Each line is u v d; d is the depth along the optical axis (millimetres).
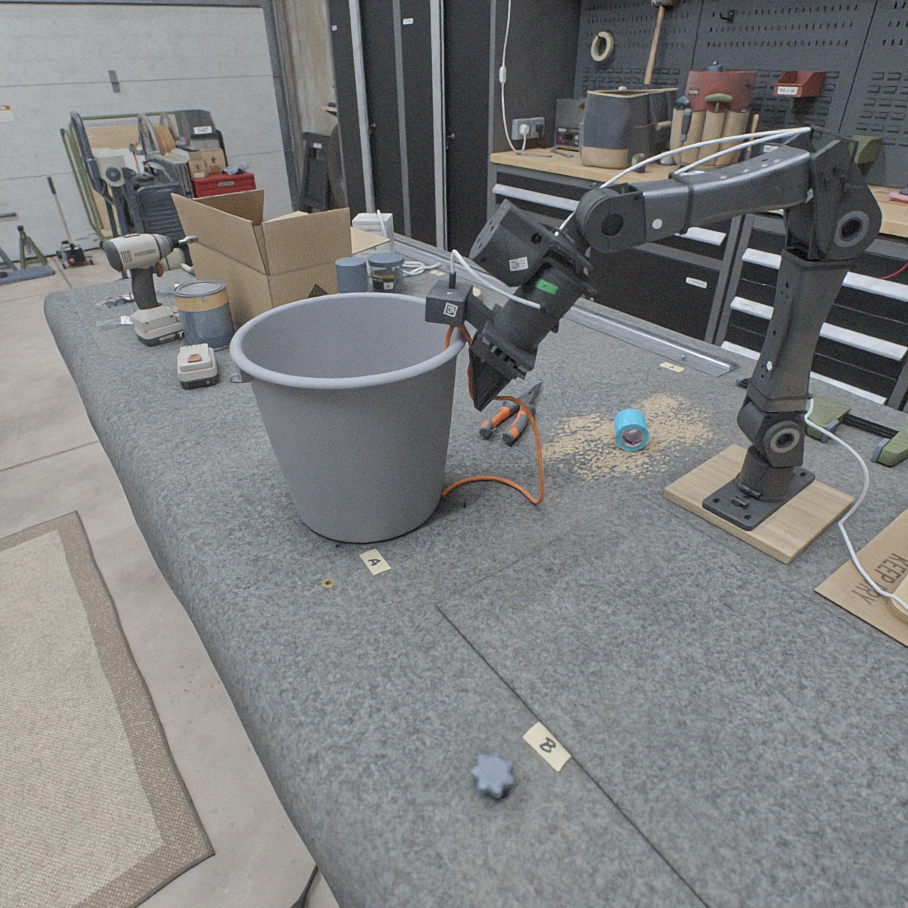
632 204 622
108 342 1417
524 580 754
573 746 572
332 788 552
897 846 495
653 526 836
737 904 463
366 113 3623
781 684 625
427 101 3172
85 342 1414
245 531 846
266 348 817
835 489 881
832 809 521
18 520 2131
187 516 874
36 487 2294
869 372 1885
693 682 629
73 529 2078
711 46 2423
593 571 766
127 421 1106
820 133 2213
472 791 544
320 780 561
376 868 498
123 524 2106
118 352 1367
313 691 631
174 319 1404
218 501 904
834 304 1902
